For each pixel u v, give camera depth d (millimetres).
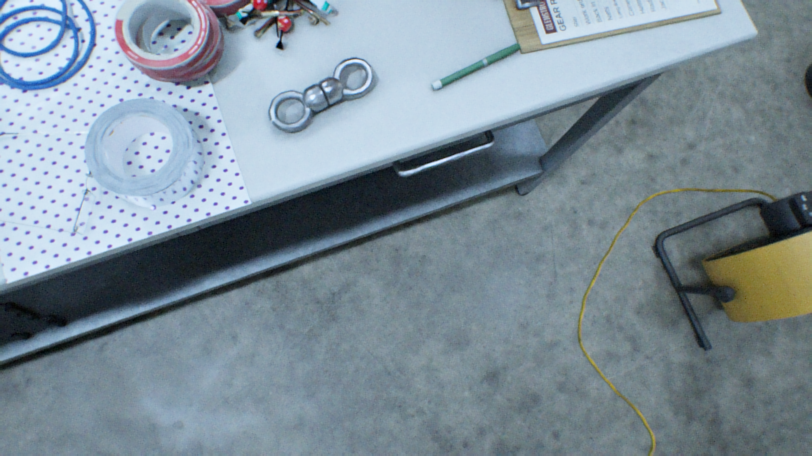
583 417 1557
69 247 656
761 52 1888
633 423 1564
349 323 1565
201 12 659
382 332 1567
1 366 1467
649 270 1674
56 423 1445
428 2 775
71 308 1287
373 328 1567
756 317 1332
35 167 675
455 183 1435
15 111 690
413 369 1550
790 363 1642
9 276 643
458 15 774
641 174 1746
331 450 1483
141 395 1477
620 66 776
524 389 1562
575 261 1662
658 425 1569
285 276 1581
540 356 1587
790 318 1675
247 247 1352
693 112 1813
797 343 1658
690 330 1641
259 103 719
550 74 764
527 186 1602
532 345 1593
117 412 1463
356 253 1613
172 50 726
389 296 1592
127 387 1479
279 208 1382
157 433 1459
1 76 699
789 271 1243
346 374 1532
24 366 1471
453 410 1533
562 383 1574
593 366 1593
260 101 720
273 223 1372
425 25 766
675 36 794
